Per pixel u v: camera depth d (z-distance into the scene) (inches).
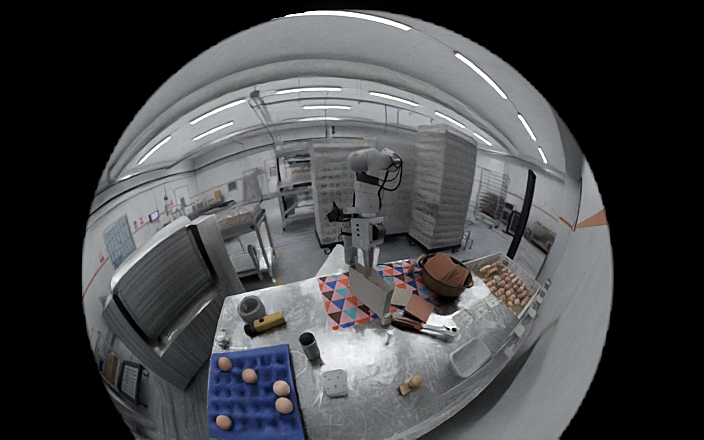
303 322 22.26
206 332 44.04
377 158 15.30
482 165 197.02
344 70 43.22
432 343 18.69
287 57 27.31
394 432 10.80
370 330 21.06
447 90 55.73
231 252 115.35
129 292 15.30
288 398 13.20
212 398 11.21
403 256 100.85
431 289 25.18
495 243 123.98
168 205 127.19
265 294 26.75
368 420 12.14
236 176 237.68
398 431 10.82
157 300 25.82
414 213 96.32
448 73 30.98
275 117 141.70
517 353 20.05
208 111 53.99
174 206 145.94
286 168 266.08
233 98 55.98
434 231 84.54
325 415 12.64
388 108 136.25
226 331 19.58
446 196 72.75
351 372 16.59
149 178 69.91
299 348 19.01
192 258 37.39
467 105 66.82
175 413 21.04
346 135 255.48
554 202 80.38
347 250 40.52
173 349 29.64
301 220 161.07
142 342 17.70
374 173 16.27
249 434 9.06
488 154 171.15
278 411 11.88
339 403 13.74
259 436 9.17
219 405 10.82
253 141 208.20
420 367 16.34
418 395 13.70
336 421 12.14
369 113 163.92
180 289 34.27
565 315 6.32
